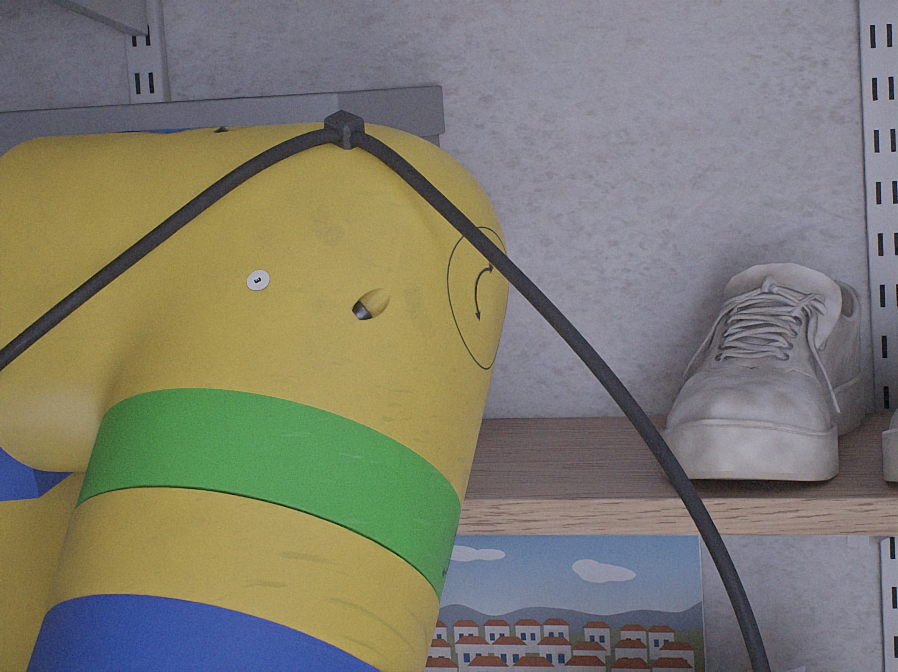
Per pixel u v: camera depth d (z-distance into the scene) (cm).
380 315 69.9
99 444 70.8
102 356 73.4
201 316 70.0
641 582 144.0
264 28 146.8
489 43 142.6
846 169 137.3
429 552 69.6
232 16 147.3
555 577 145.6
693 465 114.7
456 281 72.2
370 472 68.0
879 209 135.8
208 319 69.8
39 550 83.8
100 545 67.3
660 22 139.3
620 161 141.2
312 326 69.1
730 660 143.5
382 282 70.4
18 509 82.8
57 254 74.1
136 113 123.7
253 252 70.5
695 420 114.3
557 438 134.8
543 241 143.3
